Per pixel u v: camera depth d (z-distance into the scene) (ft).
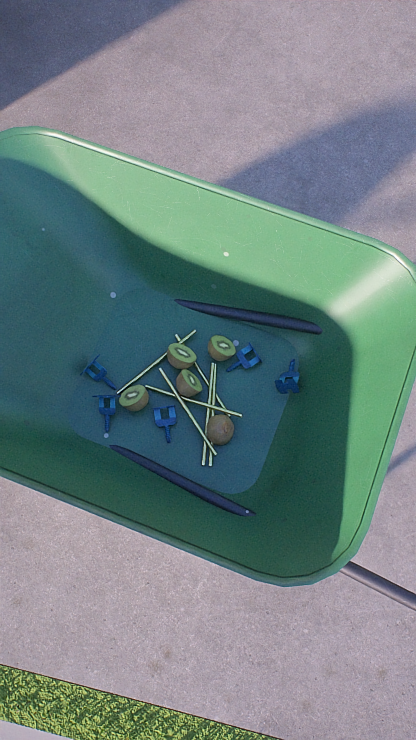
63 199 4.176
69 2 6.665
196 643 4.818
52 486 3.320
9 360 4.042
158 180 3.913
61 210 4.199
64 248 4.263
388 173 6.056
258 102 6.298
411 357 3.530
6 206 4.030
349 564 3.697
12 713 4.684
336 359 4.118
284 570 3.236
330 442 3.769
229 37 6.535
